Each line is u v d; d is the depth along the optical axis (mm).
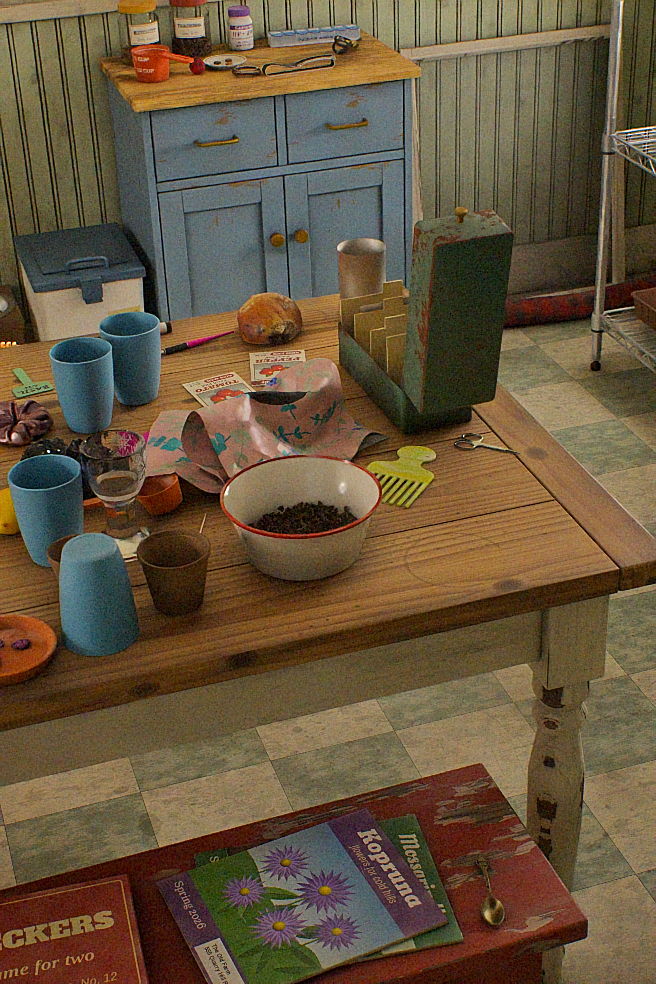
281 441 1978
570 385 3839
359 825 1817
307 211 3588
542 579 1740
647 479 3418
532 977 1720
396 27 3875
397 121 3550
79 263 3544
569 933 1688
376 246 2387
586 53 4076
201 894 1728
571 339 4076
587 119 4119
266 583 1753
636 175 4302
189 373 2244
